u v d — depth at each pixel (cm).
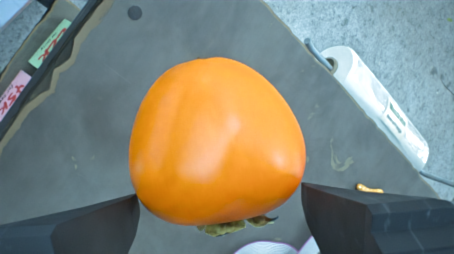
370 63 149.1
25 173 24.2
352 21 140.7
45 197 25.0
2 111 63.6
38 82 24.3
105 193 26.9
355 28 142.1
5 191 23.8
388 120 49.2
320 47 136.0
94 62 24.9
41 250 12.7
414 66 162.0
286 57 31.9
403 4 152.0
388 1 147.7
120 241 17.8
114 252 17.2
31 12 92.2
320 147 35.5
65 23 67.2
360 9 141.5
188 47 27.8
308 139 34.6
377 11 145.8
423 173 58.8
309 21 131.7
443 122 179.7
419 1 156.3
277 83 31.9
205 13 27.9
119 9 25.0
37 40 66.6
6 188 23.8
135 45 26.0
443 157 185.1
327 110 35.1
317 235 18.2
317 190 17.6
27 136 23.8
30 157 24.1
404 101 162.9
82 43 24.4
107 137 26.3
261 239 34.3
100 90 25.5
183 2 27.0
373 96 47.2
